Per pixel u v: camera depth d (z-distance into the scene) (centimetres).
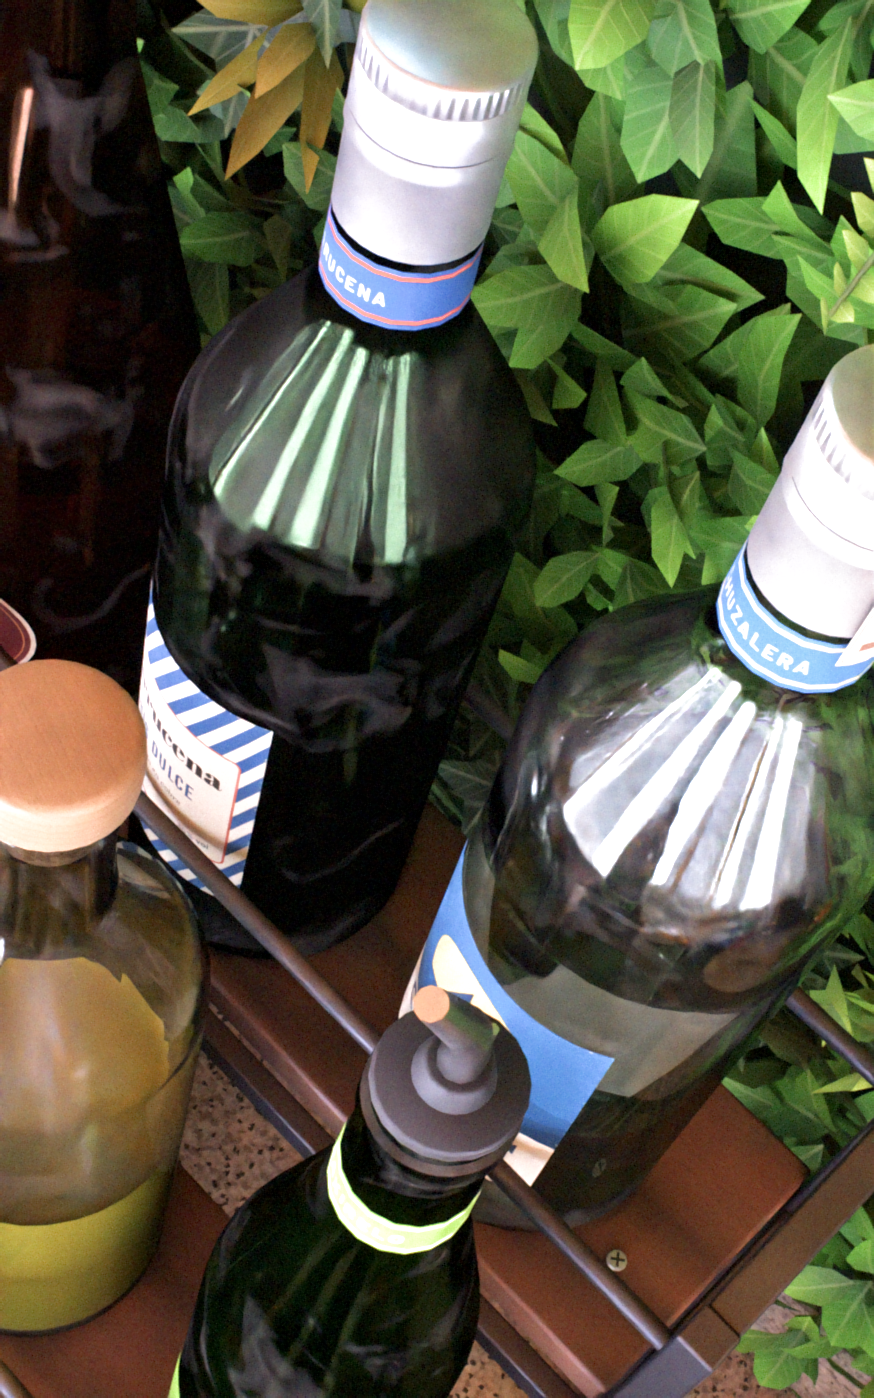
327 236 40.3
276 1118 59.6
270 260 62.5
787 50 44.4
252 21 52.9
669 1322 56.7
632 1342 56.1
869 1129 51.5
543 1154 51.5
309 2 52.8
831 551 34.4
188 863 53.7
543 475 55.9
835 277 31.7
